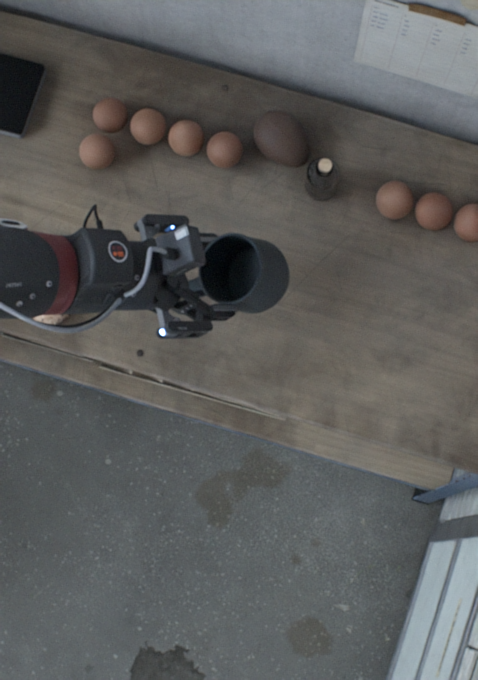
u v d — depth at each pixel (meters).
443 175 1.799
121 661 2.501
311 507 2.536
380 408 1.758
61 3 1.785
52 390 2.573
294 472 2.546
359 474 2.544
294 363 1.767
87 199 1.801
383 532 2.528
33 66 1.801
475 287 1.778
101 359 1.771
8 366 2.580
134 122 1.760
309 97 1.816
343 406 1.759
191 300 1.608
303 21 1.610
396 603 2.509
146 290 1.565
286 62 1.761
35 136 1.814
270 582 2.518
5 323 1.779
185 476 2.547
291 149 1.753
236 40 1.737
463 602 1.890
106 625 2.511
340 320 1.774
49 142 1.812
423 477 2.282
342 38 1.625
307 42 1.672
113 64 1.827
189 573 2.522
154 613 2.513
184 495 2.542
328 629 2.504
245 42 1.735
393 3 1.473
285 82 1.836
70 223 1.797
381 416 1.756
